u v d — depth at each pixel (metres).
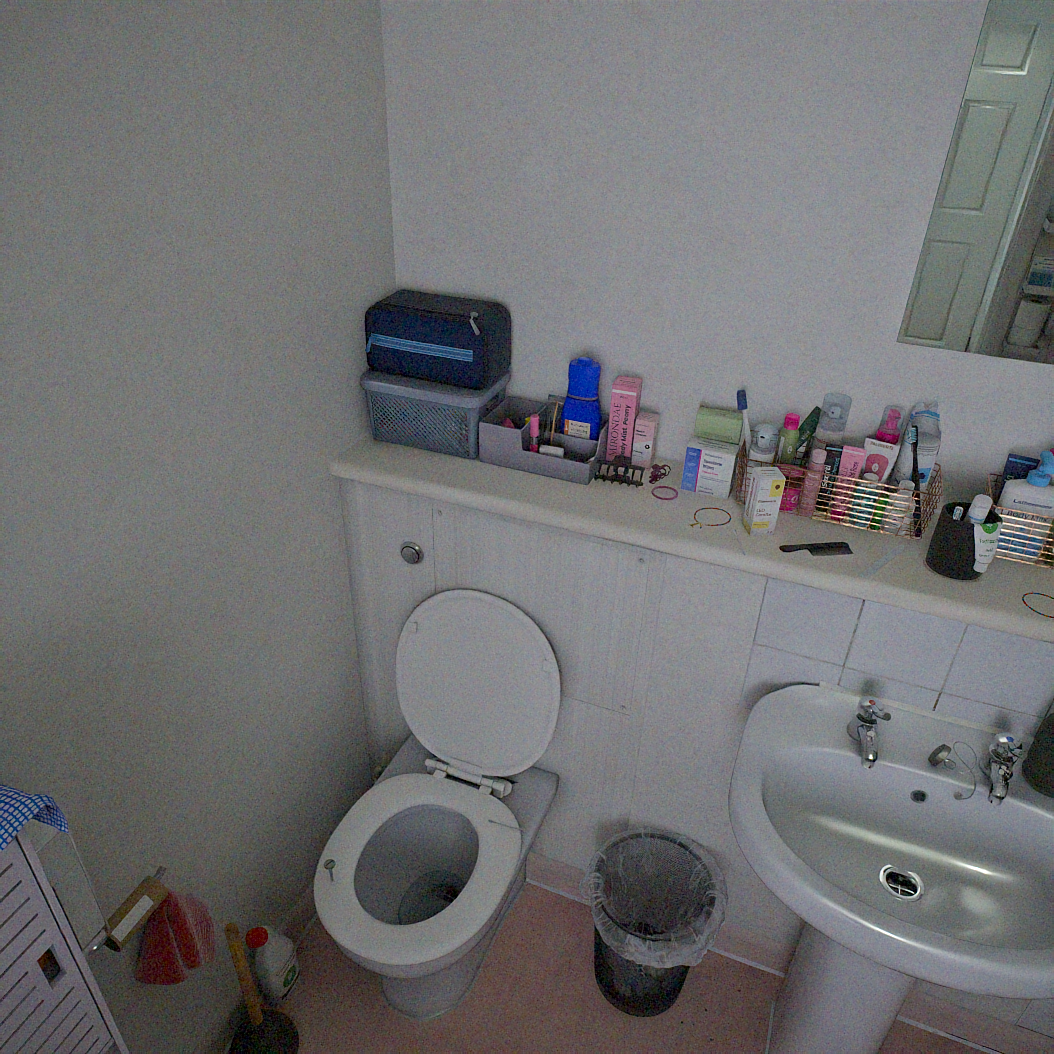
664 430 1.602
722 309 1.447
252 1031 1.601
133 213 1.030
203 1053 1.600
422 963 1.452
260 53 1.172
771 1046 1.672
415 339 1.539
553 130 1.404
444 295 1.636
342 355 1.541
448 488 1.512
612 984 1.726
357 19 1.359
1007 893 1.248
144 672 1.233
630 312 1.512
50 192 0.919
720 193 1.355
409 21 1.404
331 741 1.843
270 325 1.327
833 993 1.378
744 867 1.737
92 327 1.012
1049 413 1.333
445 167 1.507
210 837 1.487
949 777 1.275
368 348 1.568
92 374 1.027
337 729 1.857
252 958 1.726
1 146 0.856
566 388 1.637
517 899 1.978
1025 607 1.248
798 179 1.302
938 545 1.297
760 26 1.221
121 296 1.042
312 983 1.795
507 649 1.643
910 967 1.058
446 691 1.726
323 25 1.284
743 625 1.438
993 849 1.275
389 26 1.420
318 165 1.350
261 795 1.618
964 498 1.451
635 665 1.576
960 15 1.129
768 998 1.795
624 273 1.480
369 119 1.453
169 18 1.014
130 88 0.985
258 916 1.711
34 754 1.073
